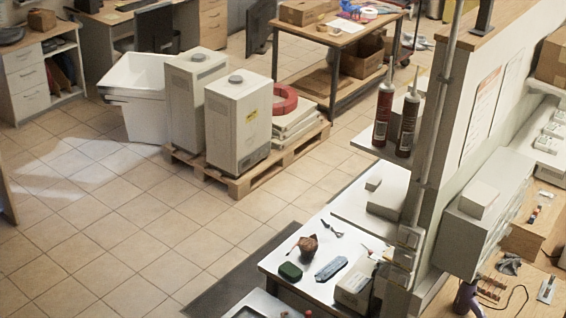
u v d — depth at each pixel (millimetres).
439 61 1532
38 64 4812
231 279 3552
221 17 6216
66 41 5140
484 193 1844
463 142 1745
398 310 2046
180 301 3380
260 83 4005
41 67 4849
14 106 4769
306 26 4937
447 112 1584
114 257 3653
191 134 4273
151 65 5049
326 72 5576
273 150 4527
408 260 1858
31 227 3839
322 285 2393
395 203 2070
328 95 5194
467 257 1879
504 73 1868
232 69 6050
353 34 4837
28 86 4812
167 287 3467
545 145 2343
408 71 6233
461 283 2164
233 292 3462
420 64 6410
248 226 3982
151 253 3707
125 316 3255
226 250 3771
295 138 4638
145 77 5100
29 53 4694
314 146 4850
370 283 2282
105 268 3566
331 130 5105
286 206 4187
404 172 2316
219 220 4019
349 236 2659
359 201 2145
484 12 1496
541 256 2573
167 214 4043
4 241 3701
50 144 4711
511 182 2009
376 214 2083
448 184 1786
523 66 2087
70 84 5232
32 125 4952
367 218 2064
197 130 4250
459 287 2176
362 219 2058
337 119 5273
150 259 3660
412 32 7238
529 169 2084
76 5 5284
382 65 5839
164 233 3875
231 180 4173
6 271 3475
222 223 3994
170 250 3741
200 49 4305
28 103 4878
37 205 4039
